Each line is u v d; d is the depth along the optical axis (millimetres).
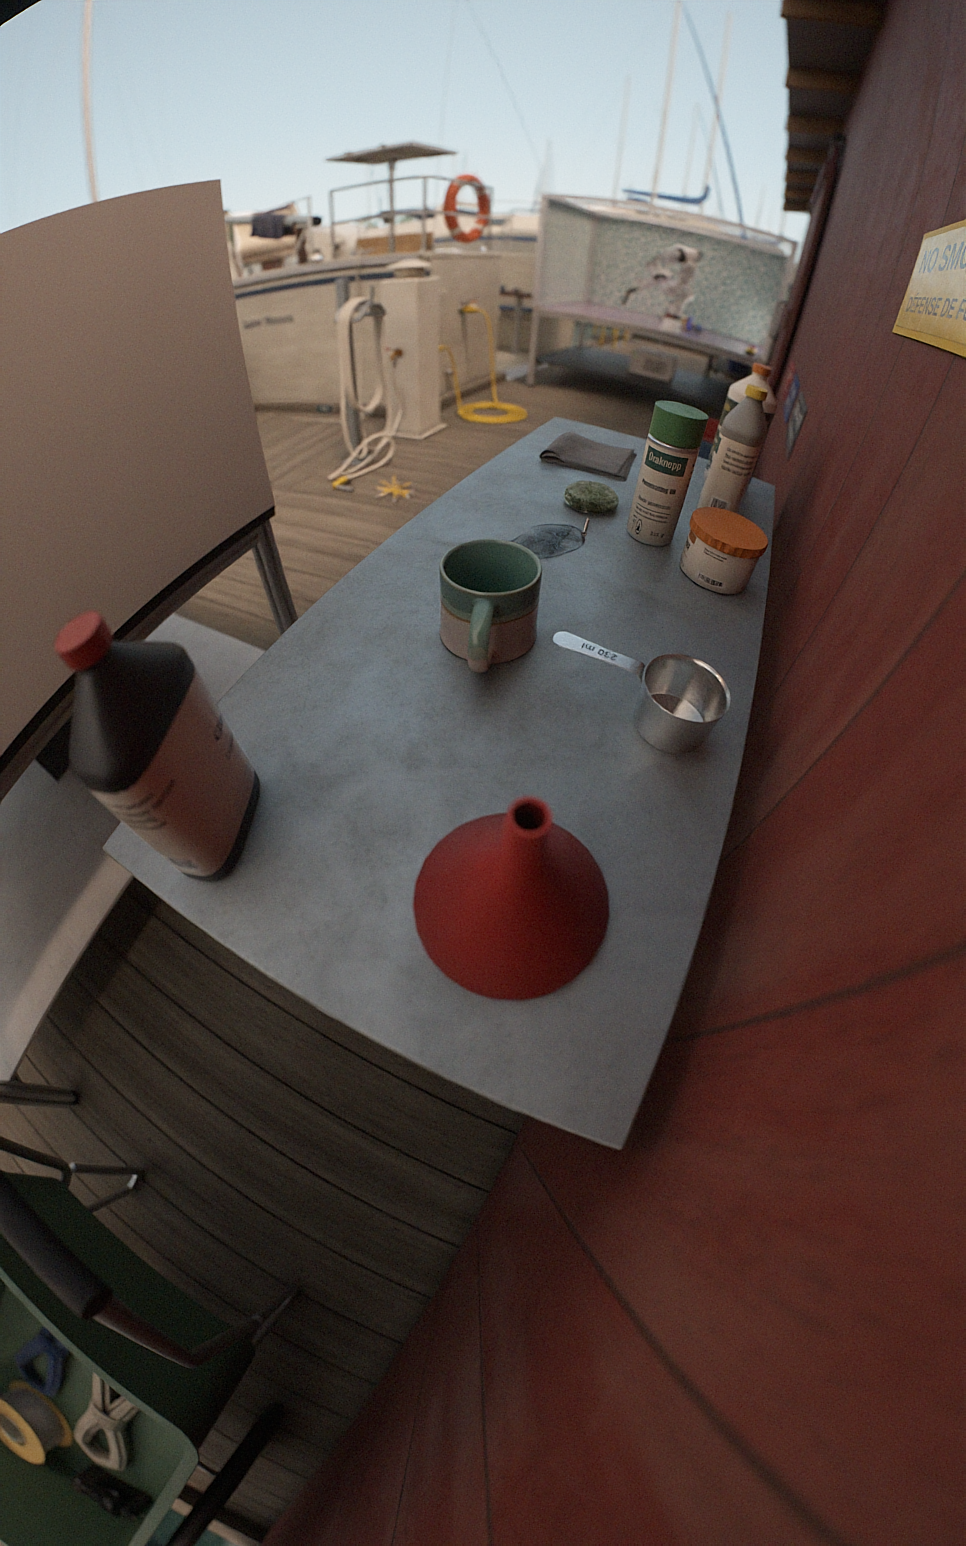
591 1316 207
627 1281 205
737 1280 132
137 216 241
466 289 2455
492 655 467
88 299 283
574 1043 313
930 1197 81
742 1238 150
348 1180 834
